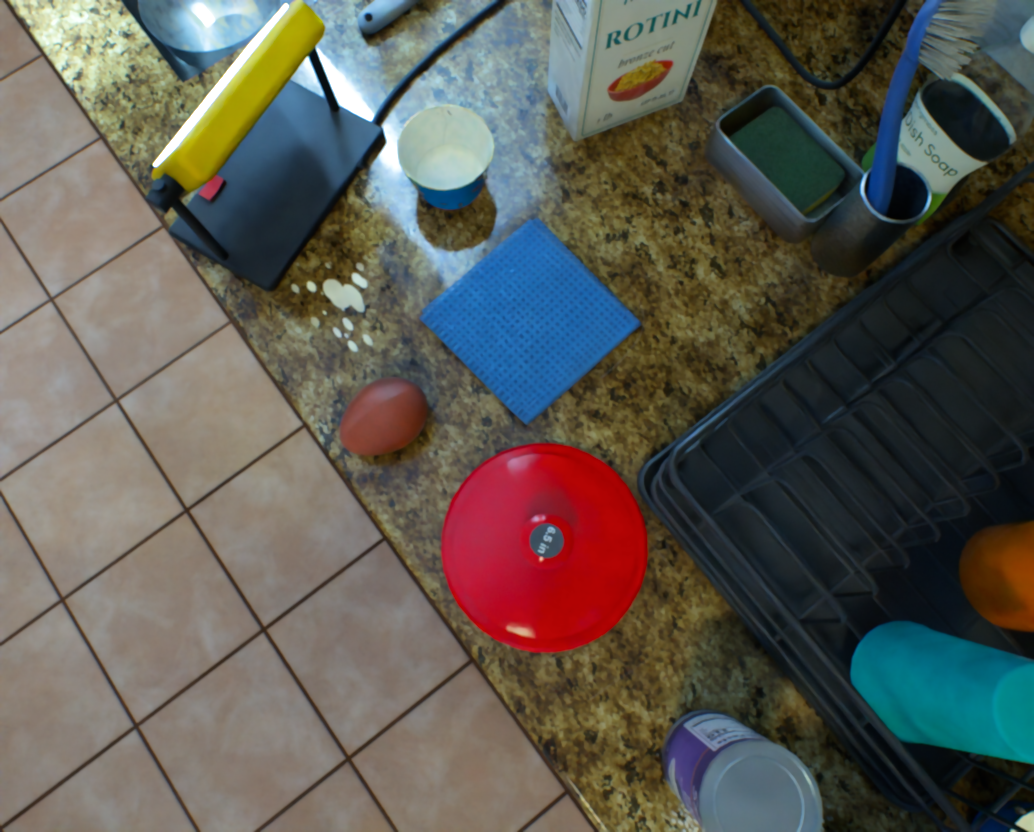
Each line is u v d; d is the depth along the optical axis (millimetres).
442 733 1373
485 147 606
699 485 564
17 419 1539
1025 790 511
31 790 1356
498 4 680
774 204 595
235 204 622
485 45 674
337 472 1504
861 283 609
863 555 548
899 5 494
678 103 656
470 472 573
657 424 581
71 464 1513
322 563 1456
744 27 676
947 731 416
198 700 1393
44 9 691
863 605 540
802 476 565
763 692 529
